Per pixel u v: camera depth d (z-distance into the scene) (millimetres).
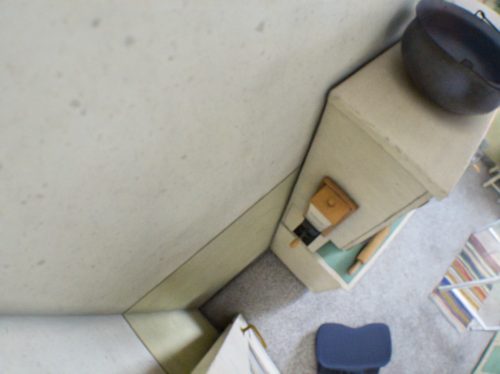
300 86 492
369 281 2233
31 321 367
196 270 1013
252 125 478
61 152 230
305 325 2102
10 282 286
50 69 167
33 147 202
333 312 2140
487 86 424
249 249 1577
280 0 281
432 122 560
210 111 361
